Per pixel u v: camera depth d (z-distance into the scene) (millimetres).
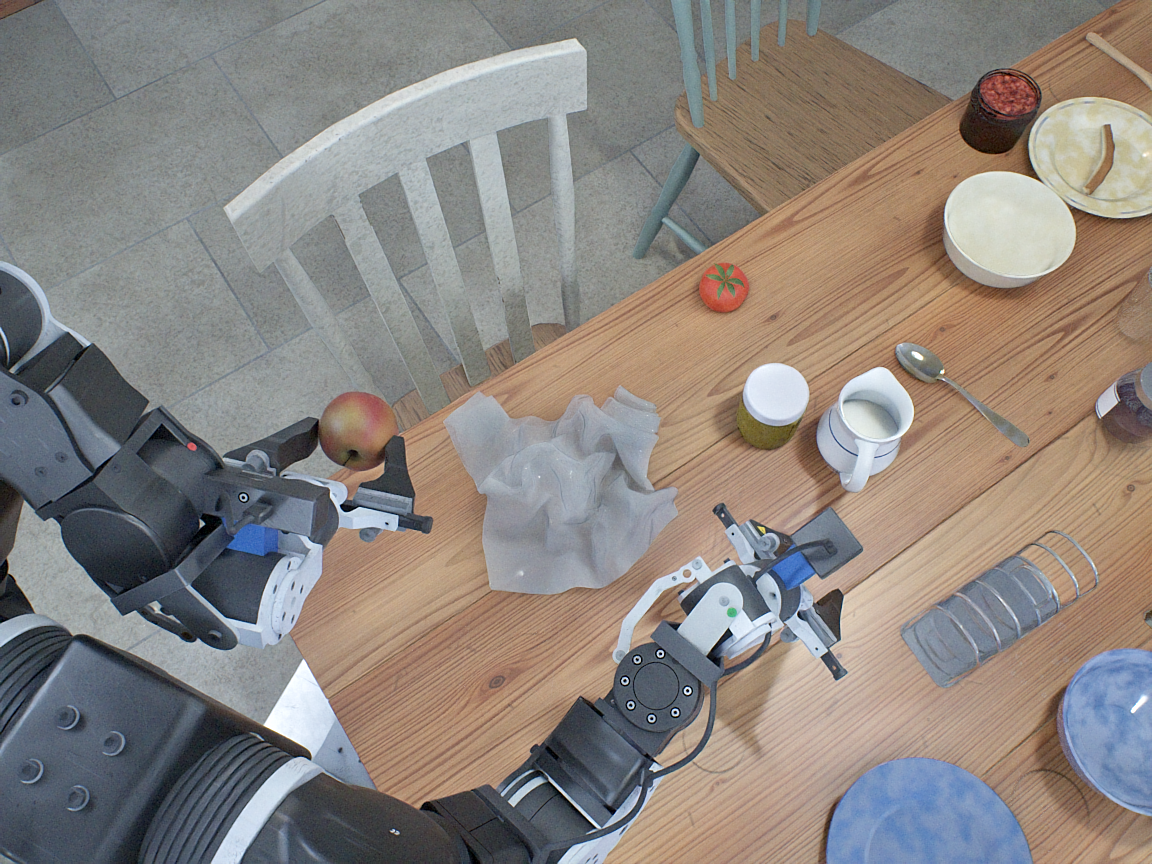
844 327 1179
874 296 1196
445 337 2046
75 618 1807
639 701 728
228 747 562
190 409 1982
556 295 2086
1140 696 982
